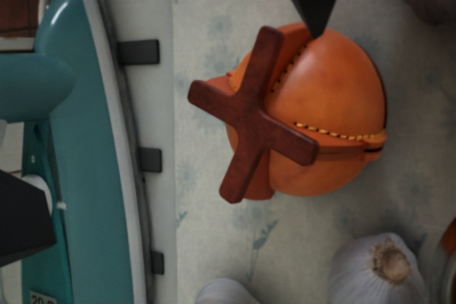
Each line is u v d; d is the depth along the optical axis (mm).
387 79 342
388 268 322
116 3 490
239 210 422
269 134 279
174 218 487
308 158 267
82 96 462
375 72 315
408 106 337
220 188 299
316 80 292
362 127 301
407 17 329
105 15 486
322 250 386
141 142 496
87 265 465
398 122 342
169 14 458
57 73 447
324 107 291
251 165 287
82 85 463
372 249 327
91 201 464
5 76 409
